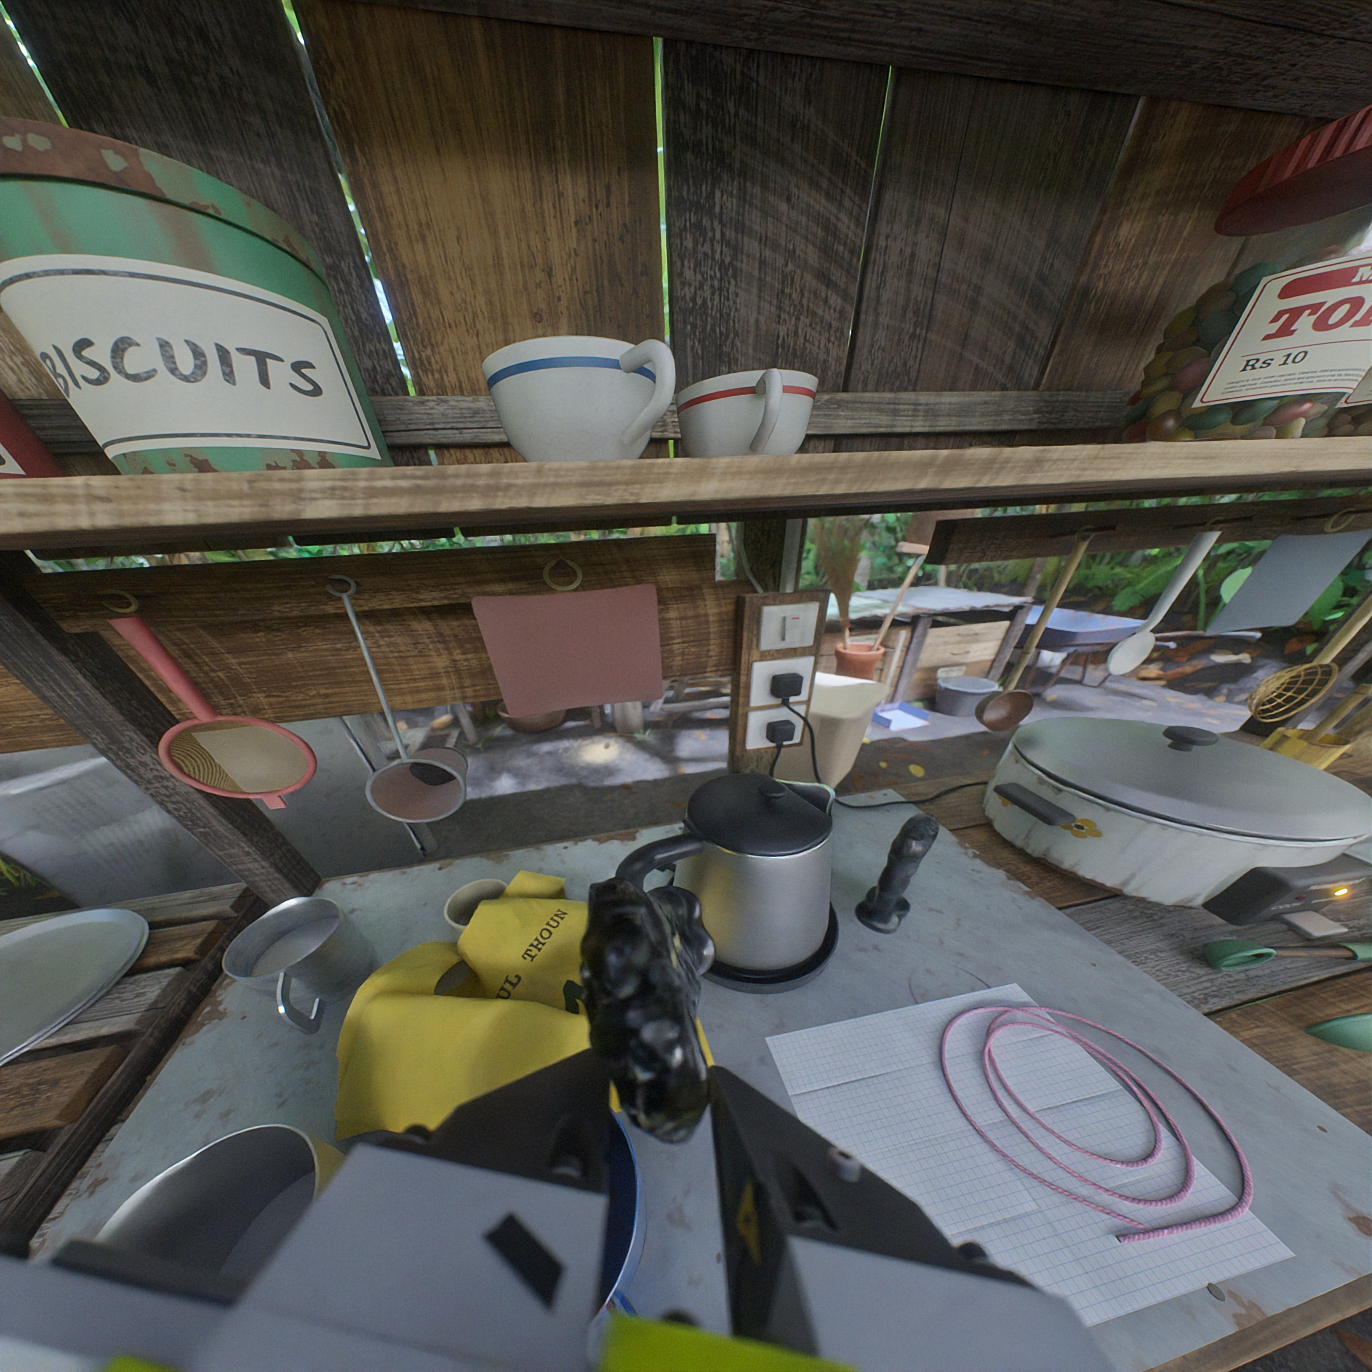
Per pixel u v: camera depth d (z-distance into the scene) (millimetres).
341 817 1181
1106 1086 314
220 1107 331
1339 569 509
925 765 1899
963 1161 282
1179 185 318
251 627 440
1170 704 2339
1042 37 246
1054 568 3568
